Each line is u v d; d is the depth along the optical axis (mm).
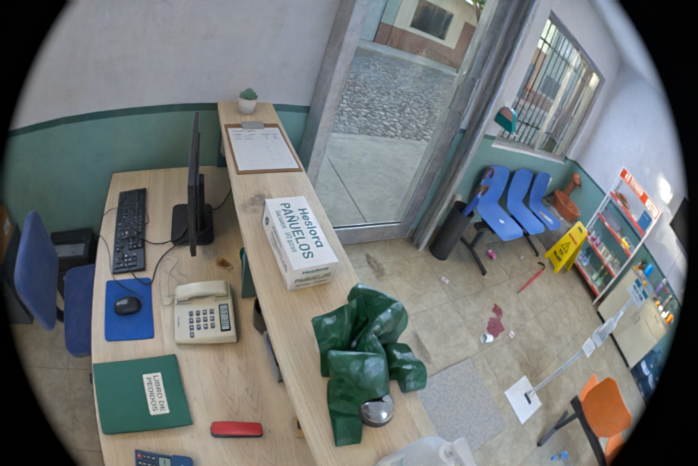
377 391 543
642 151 2417
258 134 1171
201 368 821
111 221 1052
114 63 967
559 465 1446
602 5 1436
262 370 888
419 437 551
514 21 1603
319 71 1471
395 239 2739
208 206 1274
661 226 2234
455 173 2320
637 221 2429
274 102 1490
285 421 794
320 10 1246
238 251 1181
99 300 816
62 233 1226
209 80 1264
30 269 660
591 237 3102
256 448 707
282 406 825
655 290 2257
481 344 2170
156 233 1102
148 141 1305
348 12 1187
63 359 1111
